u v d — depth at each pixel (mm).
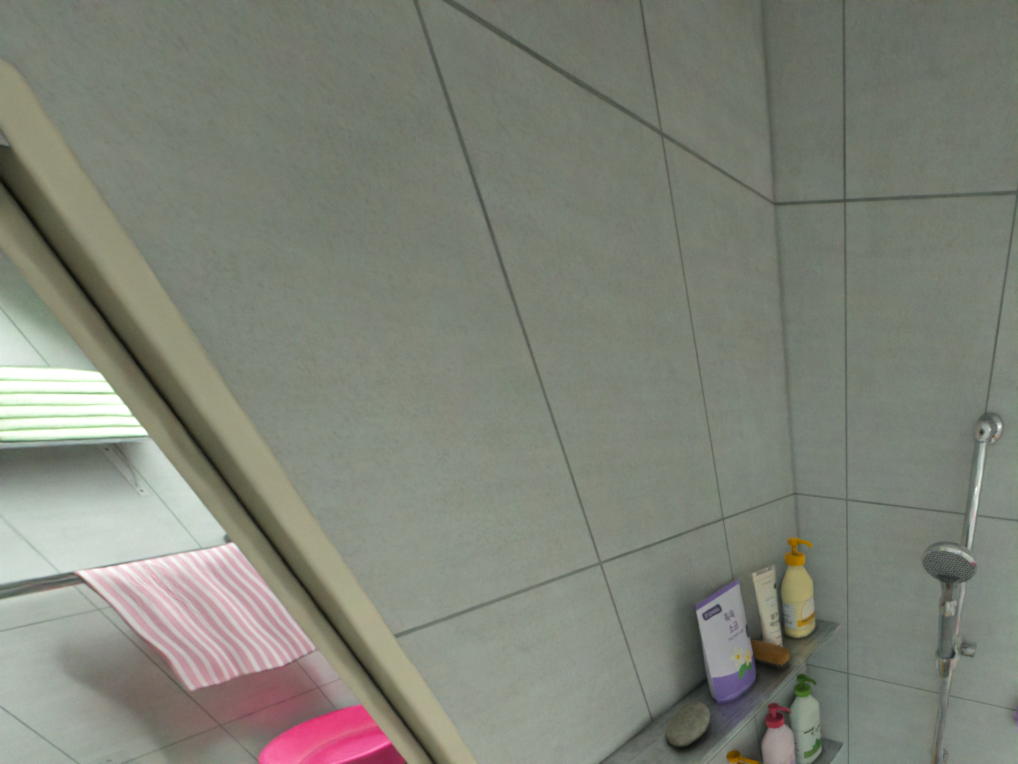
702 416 651
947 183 620
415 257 346
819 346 774
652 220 515
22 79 145
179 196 254
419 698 280
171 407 192
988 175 604
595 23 421
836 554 975
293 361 303
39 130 149
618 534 566
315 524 224
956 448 791
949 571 701
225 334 277
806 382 811
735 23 557
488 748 477
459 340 381
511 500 445
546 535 484
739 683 744
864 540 937
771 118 640
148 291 172
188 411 190
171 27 242
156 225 250
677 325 577
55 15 216
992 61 552
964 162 604
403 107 323
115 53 230
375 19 303
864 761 1300
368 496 351
